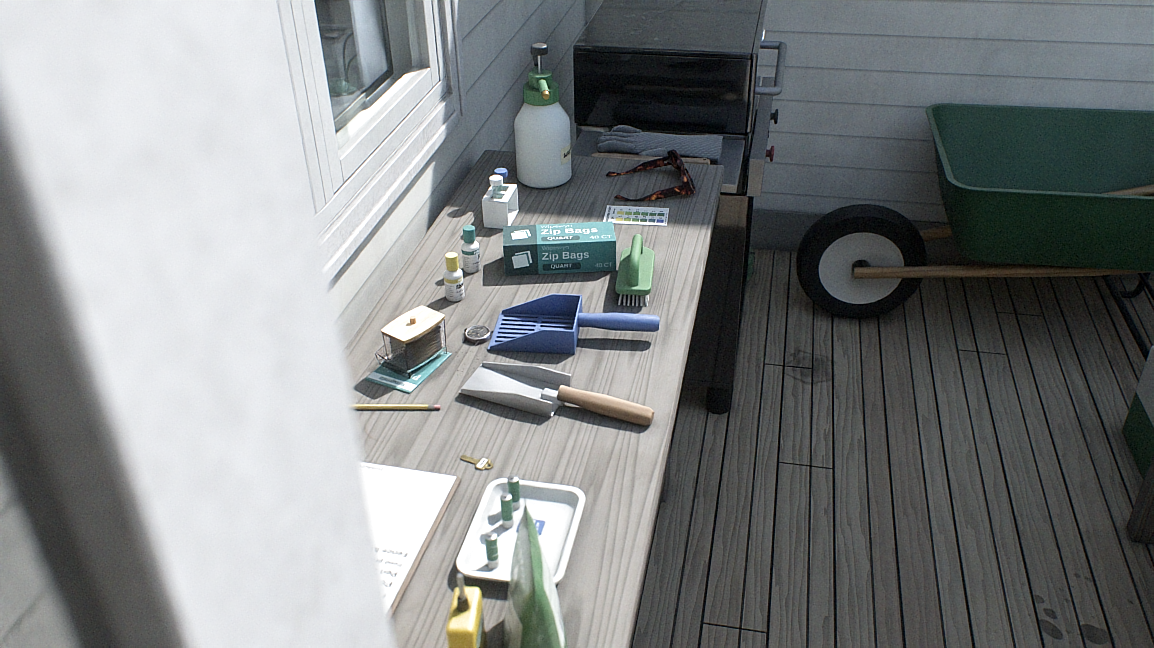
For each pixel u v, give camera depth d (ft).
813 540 8.119
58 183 0.650
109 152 0.699
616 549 4.058
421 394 4.953
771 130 11.403
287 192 0.968
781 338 10.560
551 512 4.224
